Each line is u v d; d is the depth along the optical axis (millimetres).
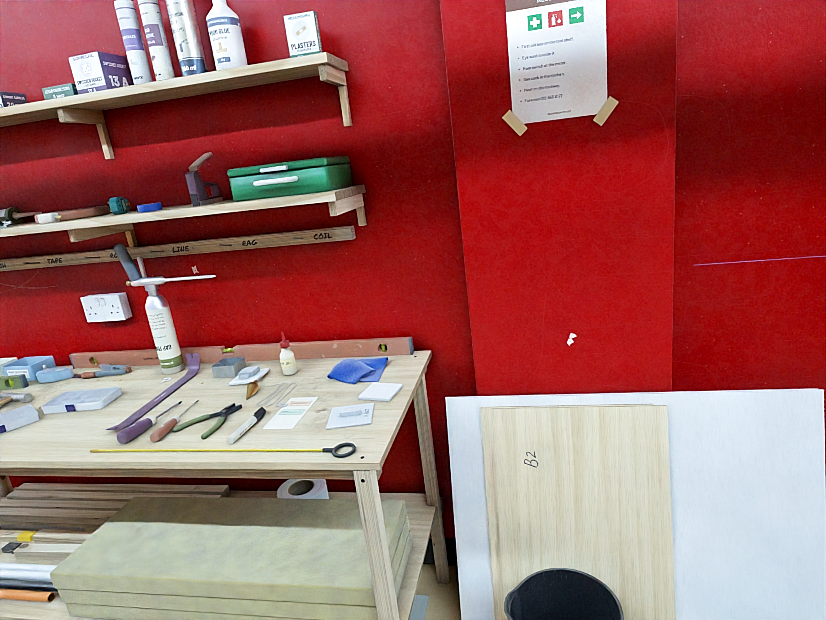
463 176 1293
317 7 1383
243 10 1420
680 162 1330
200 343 1756
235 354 1677
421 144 1435
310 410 1282
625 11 1130
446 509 1767
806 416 1283
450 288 1539
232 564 1304
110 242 1707
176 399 1447
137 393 1524
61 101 1422
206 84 1365
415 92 1399
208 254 1654
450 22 1199
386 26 1365
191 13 1360
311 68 1322
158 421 1323
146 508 1578
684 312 1436
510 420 1416
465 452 1468
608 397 1375
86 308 1753
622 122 1193
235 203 1317
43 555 1634
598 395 1380
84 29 1517
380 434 1128
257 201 1305
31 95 1608
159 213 1365
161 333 1613
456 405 1461
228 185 1574
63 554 1620
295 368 1528
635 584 1385
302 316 1656
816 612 1317
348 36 1390
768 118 1267
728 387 1473
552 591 1378
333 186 1325
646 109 1177
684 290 1419
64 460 1182
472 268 1356
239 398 1403
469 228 1328
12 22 1551
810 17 1195
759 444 1311
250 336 1712
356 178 1496
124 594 1329
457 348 1590
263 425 1234
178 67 1498
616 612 1251
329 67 1306
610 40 1151
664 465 1344
